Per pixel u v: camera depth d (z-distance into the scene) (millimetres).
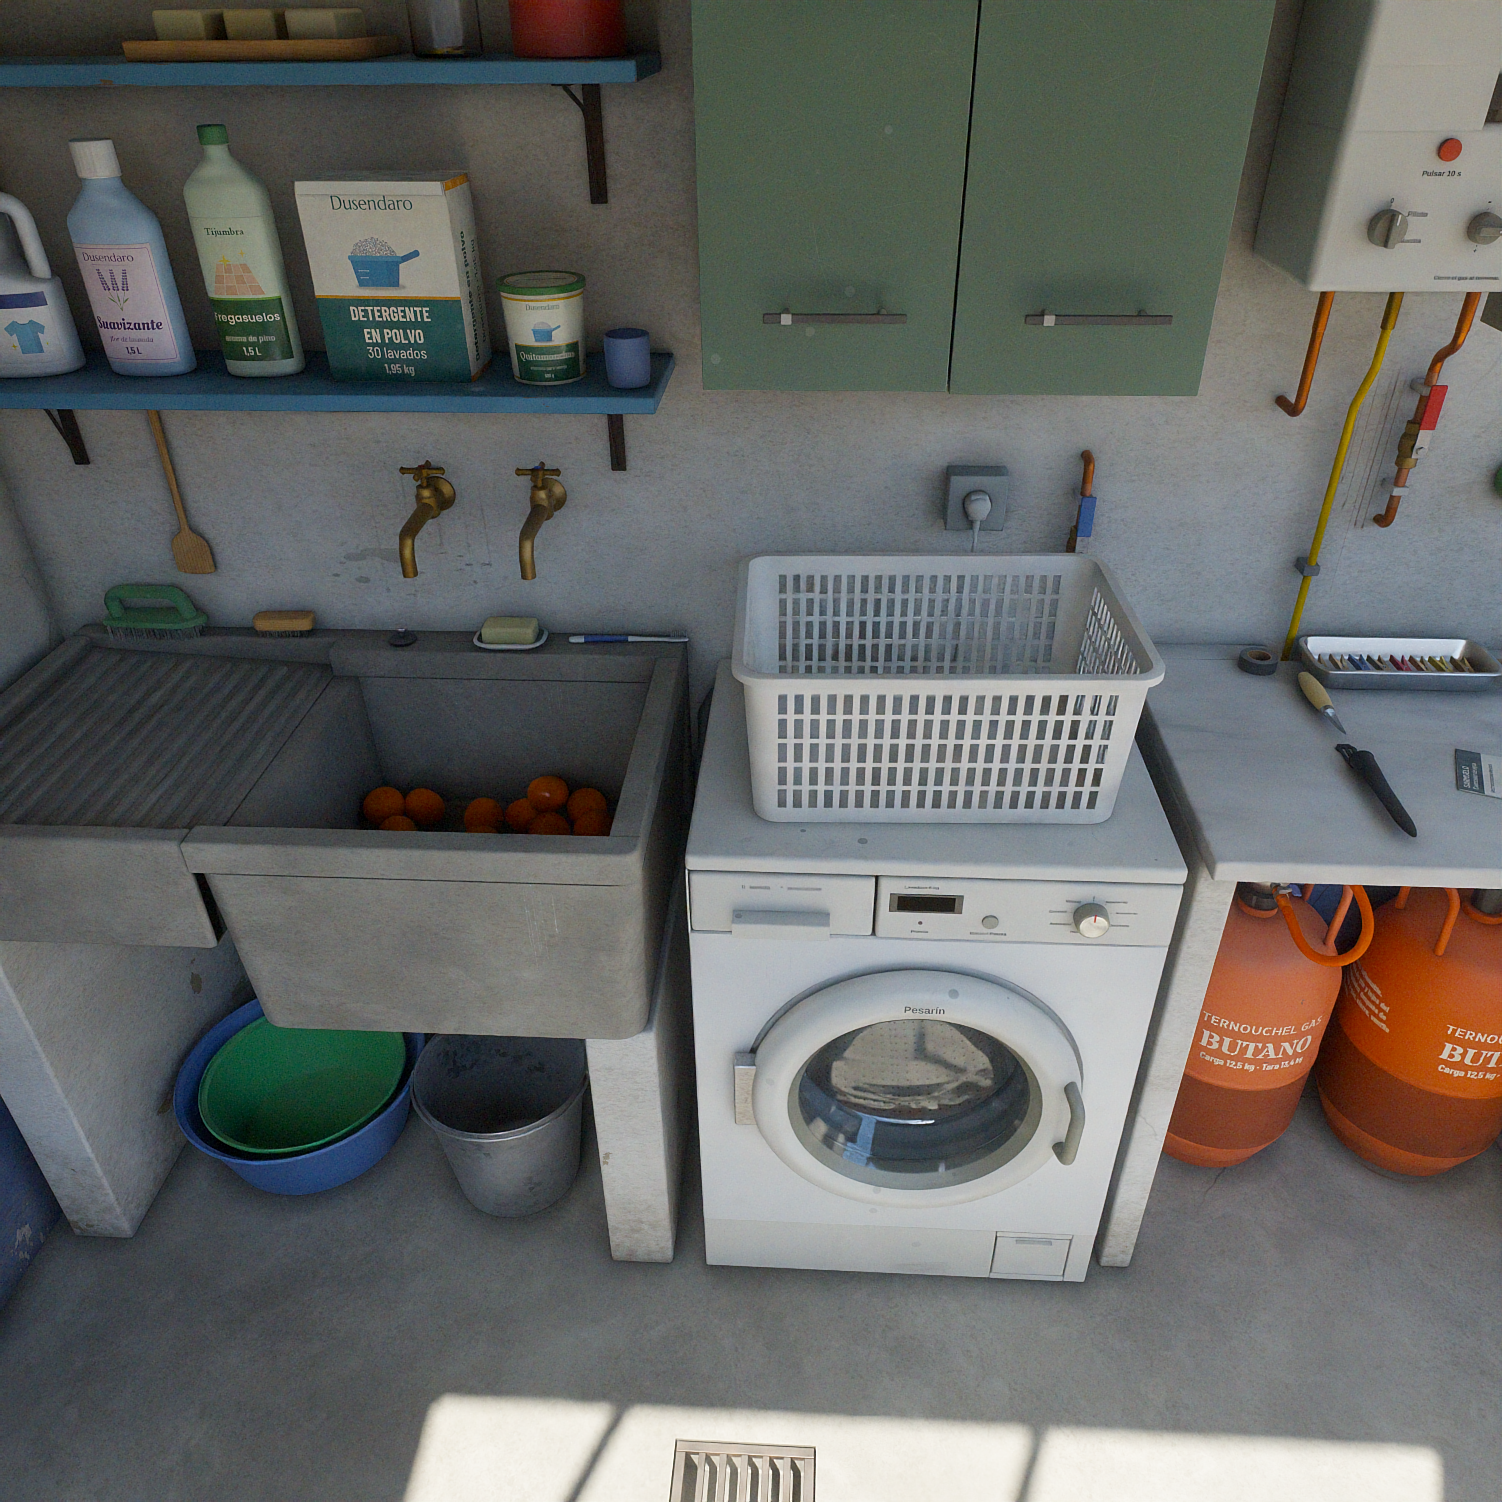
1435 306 1543
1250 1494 1591
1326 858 1375
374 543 1817
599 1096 1673
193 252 1594
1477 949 1792
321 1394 1715
